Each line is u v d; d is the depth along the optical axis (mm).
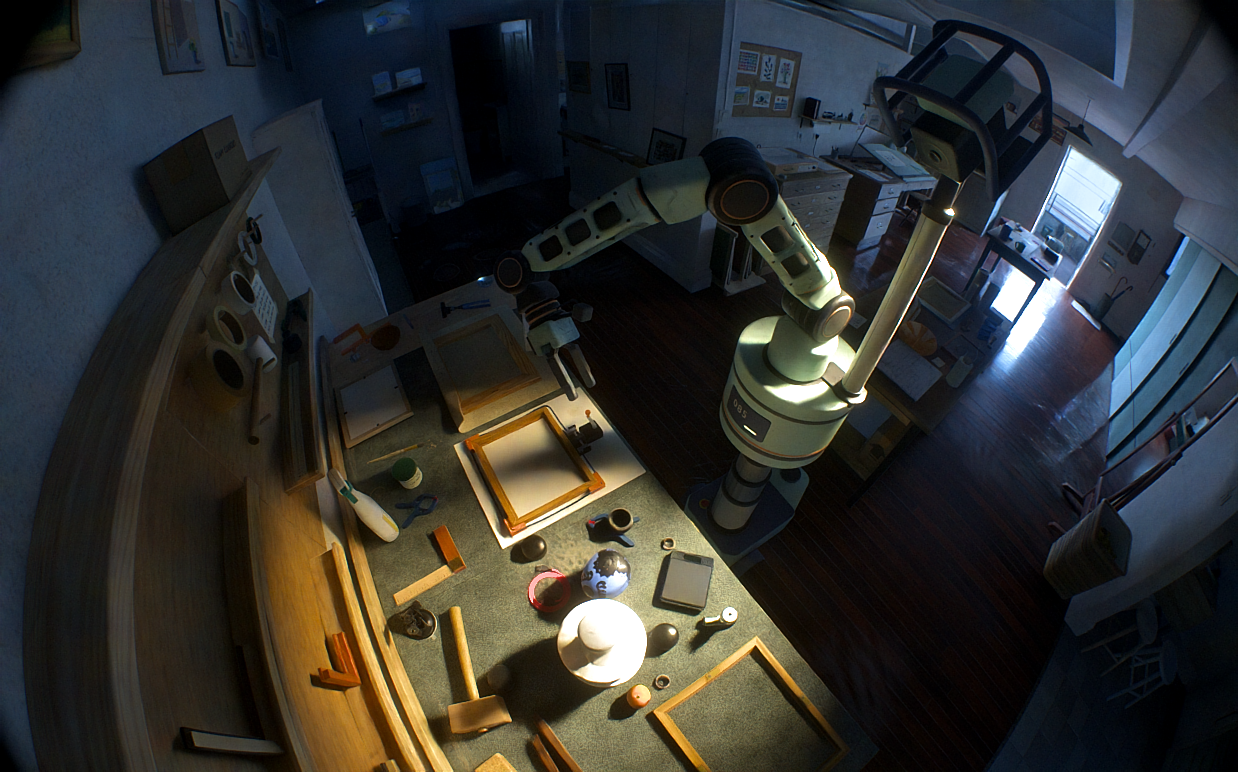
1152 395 1676
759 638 830
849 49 2729
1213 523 532
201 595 309
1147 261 2587
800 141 3348
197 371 419
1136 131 1165
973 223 4699
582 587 832
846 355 997
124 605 100
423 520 992
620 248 3501
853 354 1001
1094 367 2906
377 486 1046
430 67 2983
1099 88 1114
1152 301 2720
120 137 228
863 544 1833
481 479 1071
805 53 2601
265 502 584
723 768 649
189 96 455
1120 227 2766
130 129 251
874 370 1524
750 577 1751
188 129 482
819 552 1817
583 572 838
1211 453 713
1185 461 962
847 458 1866
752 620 857
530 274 638
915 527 1876
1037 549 1715
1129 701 893
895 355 1537
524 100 4087
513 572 921
